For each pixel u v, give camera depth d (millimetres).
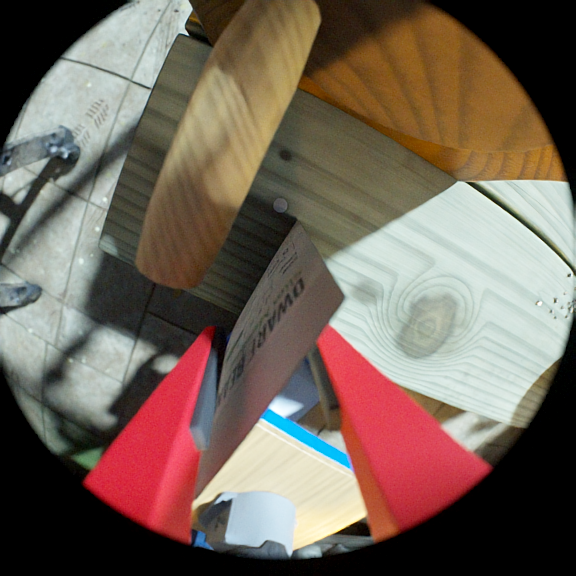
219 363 57
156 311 985
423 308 151
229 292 151
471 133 54
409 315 153
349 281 148
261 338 57
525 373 164
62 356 1051
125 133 827
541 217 136
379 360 160
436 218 138
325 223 140
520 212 137
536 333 156
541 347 159
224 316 985
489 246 142
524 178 86
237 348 74
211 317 986
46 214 897
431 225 139
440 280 147
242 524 380
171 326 1000
